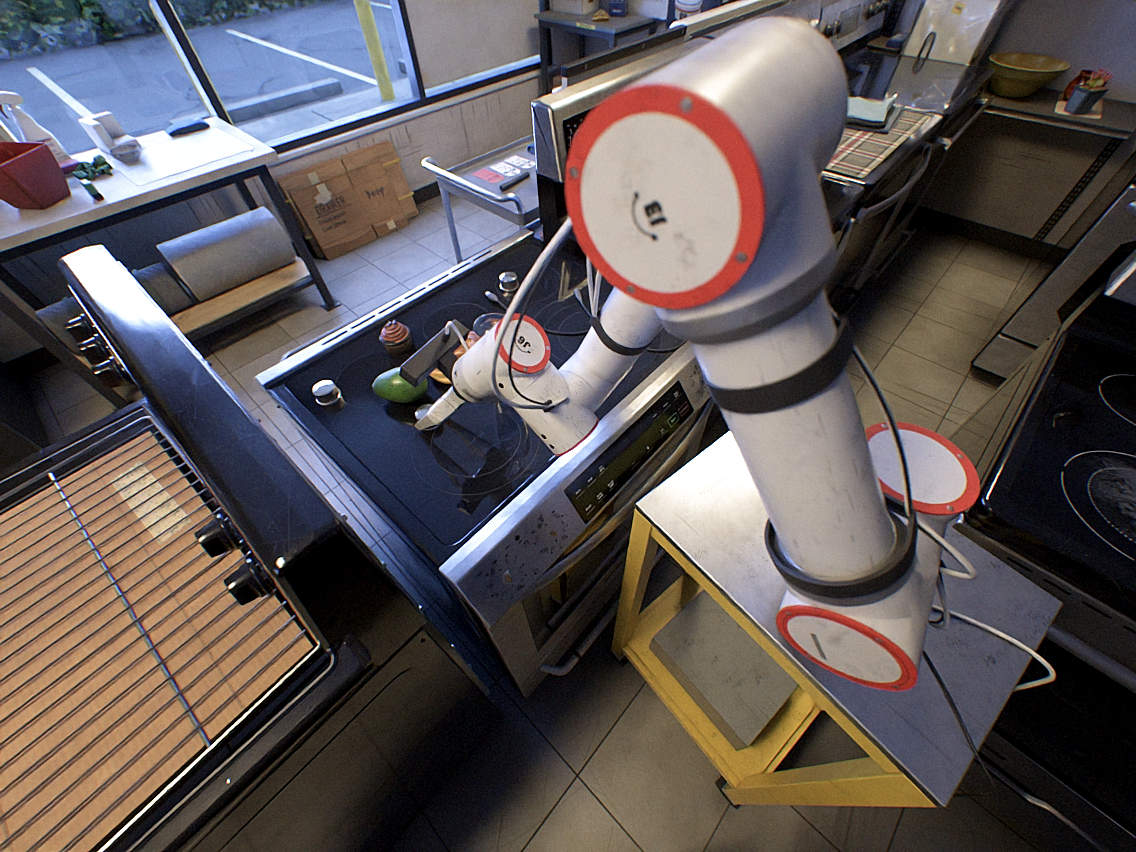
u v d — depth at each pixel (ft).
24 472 2.647
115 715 1.824
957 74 6.797
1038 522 2.309
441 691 2.764
